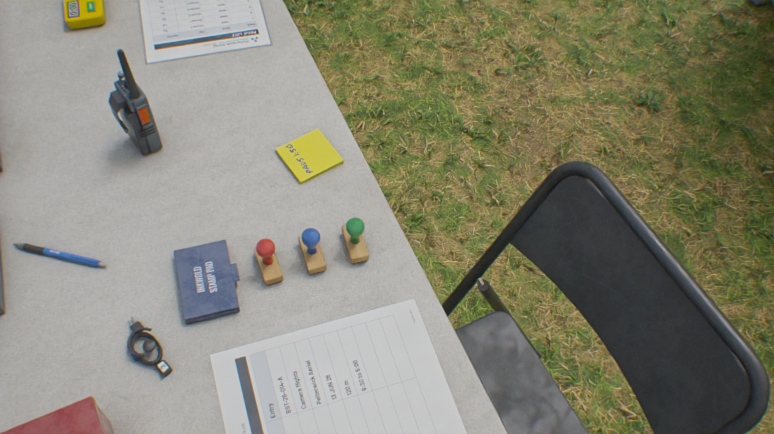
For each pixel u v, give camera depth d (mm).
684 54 2379
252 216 1071
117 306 982
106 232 1047
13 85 1200
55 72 1219
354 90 2236
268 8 1328
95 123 1160
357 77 2267
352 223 996
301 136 1151
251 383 927
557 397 1235
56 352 942
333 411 911
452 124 2172
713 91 2267
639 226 1004
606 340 1098
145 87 1208
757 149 2160
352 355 953
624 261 1065
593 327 1115
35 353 940
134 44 1263
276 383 928
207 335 963
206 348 952
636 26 2447
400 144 2108
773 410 1708
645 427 1674
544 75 2302
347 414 909
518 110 2214
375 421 905
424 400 923
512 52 2355
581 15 2469
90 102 1185
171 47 1262
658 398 1025
